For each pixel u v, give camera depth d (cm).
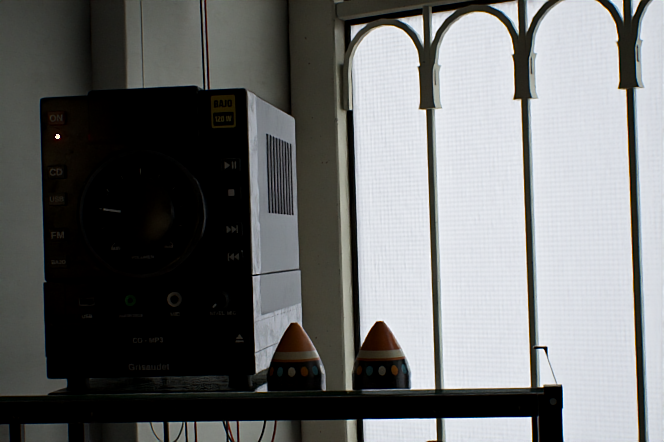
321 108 177.5
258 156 119.8
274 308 124.8
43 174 117.3
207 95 115.3
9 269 148.5
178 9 163.8
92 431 157.7
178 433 161.0
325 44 177.1
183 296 115.4
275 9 179.5
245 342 114.2
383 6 172.2
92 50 159.4
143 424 156.2
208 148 115.3
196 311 115.2
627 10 152.8
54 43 155.1
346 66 176.7
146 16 159.2
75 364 116.6
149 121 115.8
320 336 177.7
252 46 175.3
